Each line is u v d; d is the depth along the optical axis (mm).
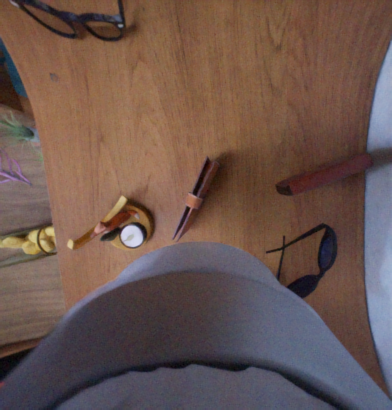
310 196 373
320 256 376
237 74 361
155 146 390
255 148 373
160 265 77
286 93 357
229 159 380
